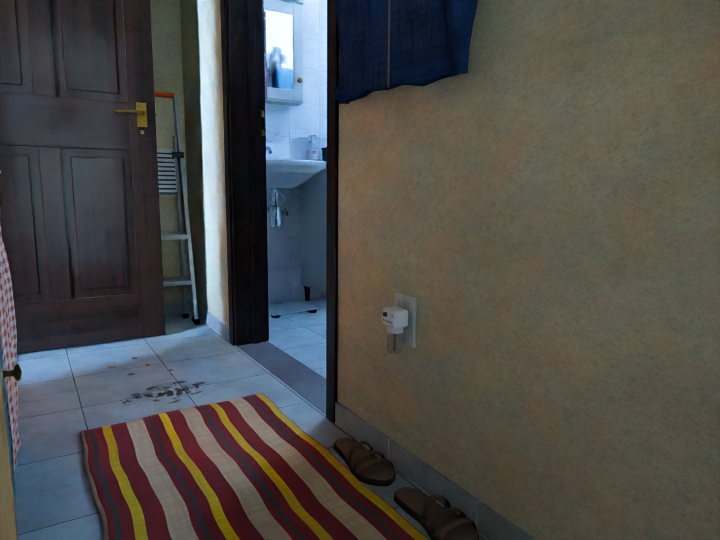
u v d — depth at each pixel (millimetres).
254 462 1397
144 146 2388
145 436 1531
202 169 2663
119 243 2394
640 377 808
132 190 2396
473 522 1117
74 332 2344
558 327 928
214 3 2327
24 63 2124
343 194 1514
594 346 871
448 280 1162
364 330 1472
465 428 1151
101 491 1250
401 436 1358
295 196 3279
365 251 1438
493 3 998
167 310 2963
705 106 705
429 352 1236
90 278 2352
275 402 1797
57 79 2189
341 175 1516
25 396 1823
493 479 1090
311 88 3235
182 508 1195
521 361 1004
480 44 1033
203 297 2819
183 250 2850
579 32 852
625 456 839
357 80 1327
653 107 762
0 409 554
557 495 956
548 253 934
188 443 1495
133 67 2320
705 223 715
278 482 1304
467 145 1083
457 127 1103
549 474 968
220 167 2422
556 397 942
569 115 878
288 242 3298
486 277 1065
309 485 1289
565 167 892
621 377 834
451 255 1148
